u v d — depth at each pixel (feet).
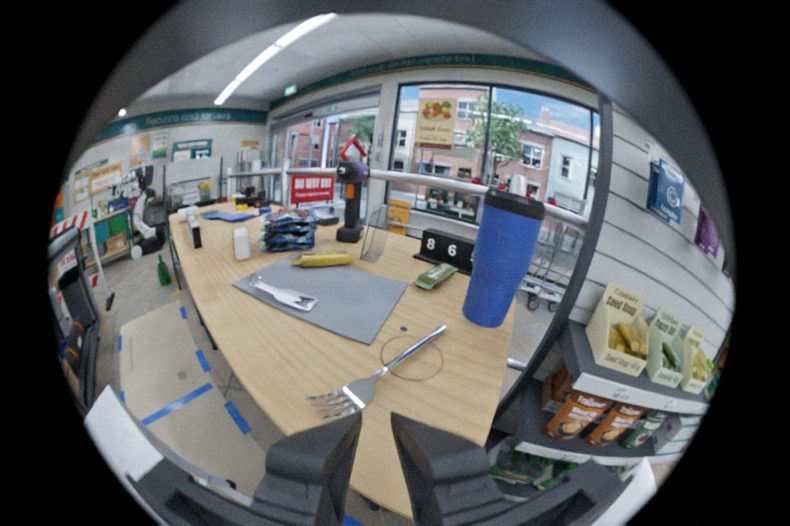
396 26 5.030
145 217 8.418
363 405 0.504
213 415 1.916
